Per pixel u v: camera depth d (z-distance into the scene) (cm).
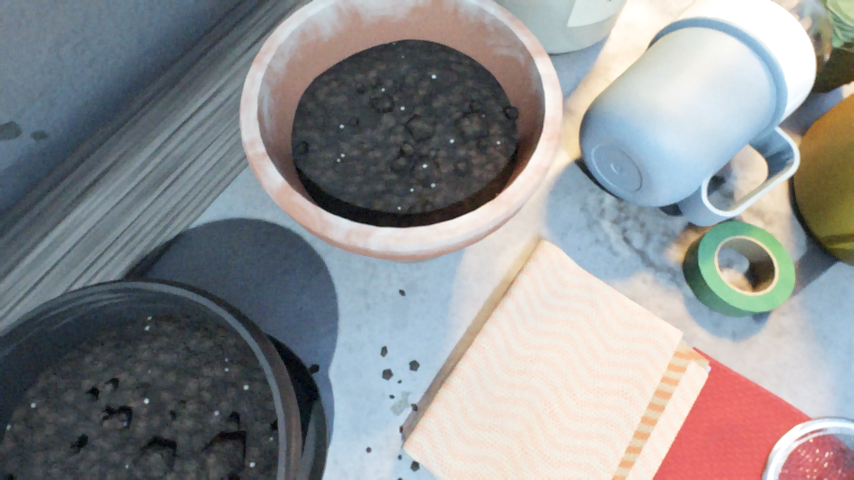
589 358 29.1
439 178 23.9
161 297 20.6
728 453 28.1
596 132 29.2
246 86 22.8
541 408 28.0
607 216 33.6
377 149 25.2
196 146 29.2
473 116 25.1
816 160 32.2
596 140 29.7
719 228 31.1
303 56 25.4
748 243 31.3
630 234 33.1
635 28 39.8
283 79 24.6
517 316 29.3
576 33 35.4
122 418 20.2
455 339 30.4
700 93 26.4
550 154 21.6
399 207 23.8
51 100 25.6
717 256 32.6
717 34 27.7
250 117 22.1
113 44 26.8
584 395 28.3
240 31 27.1
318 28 25.1
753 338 30.6
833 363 30.1
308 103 26.0
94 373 21.3
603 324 29.9
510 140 25.3
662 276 32.0
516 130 25.8
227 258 32.2
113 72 27.7
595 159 31.4
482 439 27.4
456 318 30.9
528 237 33.0
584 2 32.6
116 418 20.1
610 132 28.2
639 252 32.6
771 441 28.3
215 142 30.4
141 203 27.9
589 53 38.8
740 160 35.3
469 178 24.1
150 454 19.7
